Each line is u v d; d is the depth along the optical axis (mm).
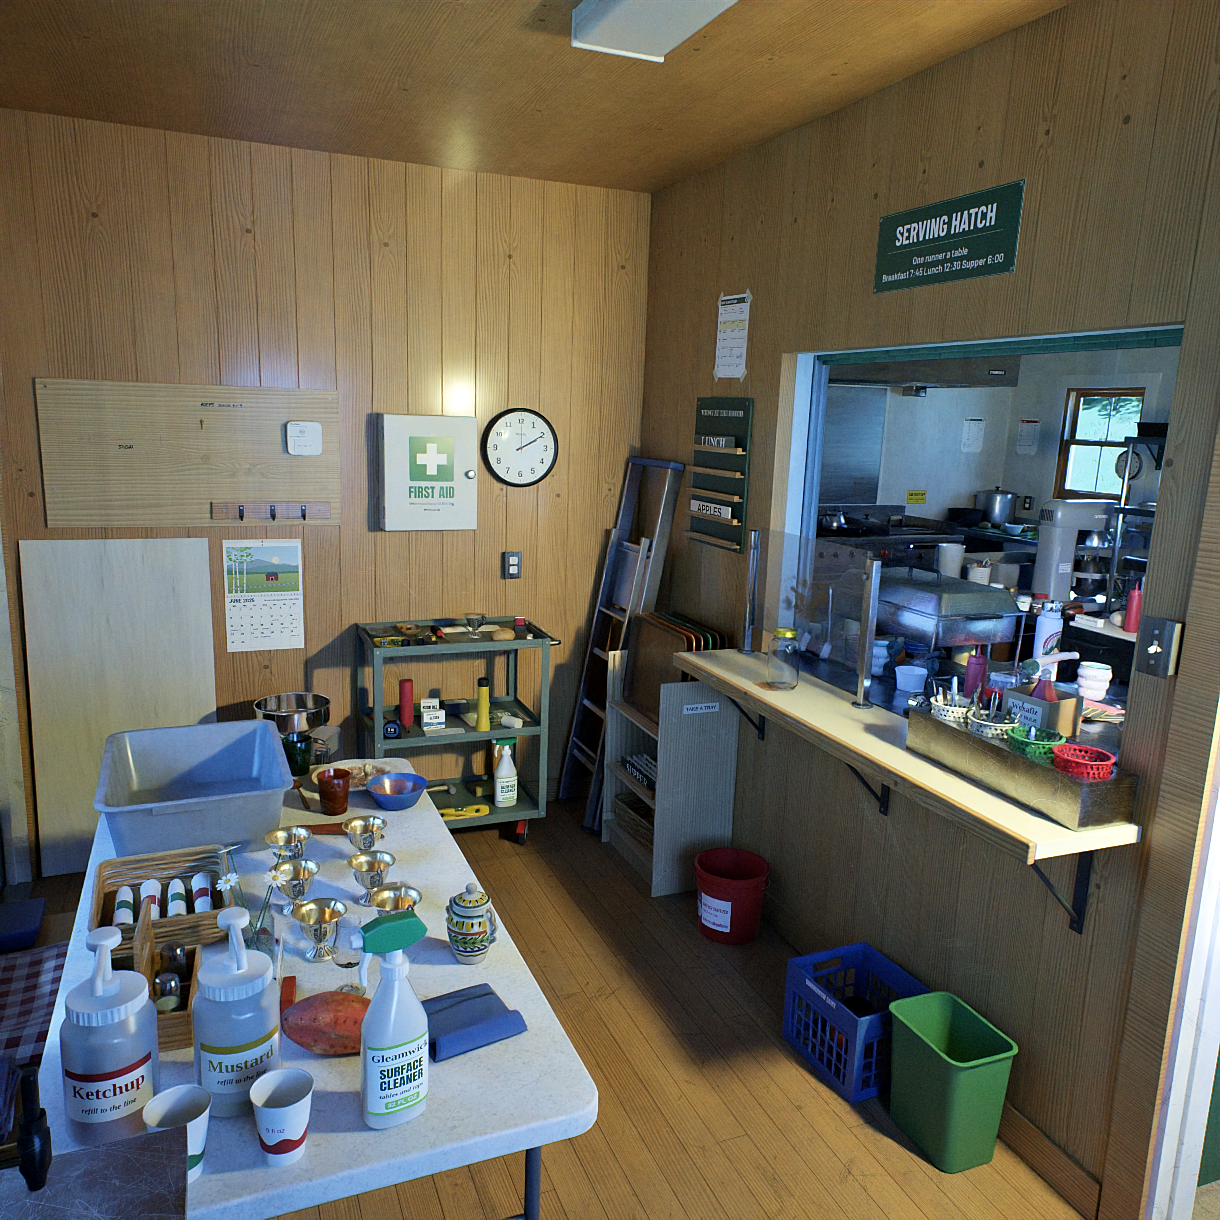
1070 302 2144
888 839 2800
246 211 3503
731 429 3492
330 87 2831
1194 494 1899
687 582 3892
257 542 3733
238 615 3758
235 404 3596
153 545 3590
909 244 2607
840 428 7546
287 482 3716
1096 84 2066
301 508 3735
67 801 3581
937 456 7939
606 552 4281
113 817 2032
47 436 3399
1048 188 2187
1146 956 2027
